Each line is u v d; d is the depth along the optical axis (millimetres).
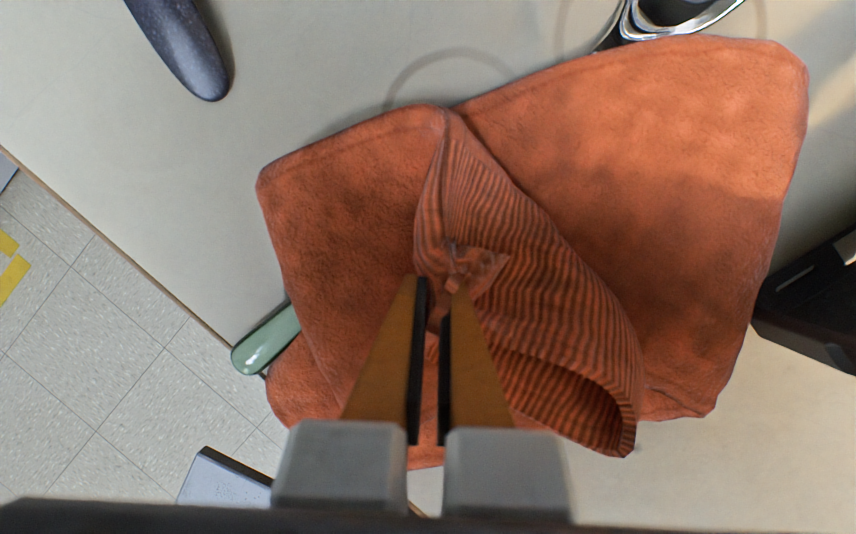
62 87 150
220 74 141
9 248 1124
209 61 139
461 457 54
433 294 93
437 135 115
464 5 138
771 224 120
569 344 100
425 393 129
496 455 54
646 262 128
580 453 153
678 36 120
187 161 150
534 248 116
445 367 77
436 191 99
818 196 138
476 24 138
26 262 1126
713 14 127
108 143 151
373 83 143
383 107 143
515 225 116
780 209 121
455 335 78
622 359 103
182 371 1133
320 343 122
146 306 1119
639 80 122
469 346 76
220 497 297
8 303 1143
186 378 1135
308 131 146
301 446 55
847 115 134
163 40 135
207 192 151
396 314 84
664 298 127
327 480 51
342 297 119
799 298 137
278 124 146
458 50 140
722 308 123
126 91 148
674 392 131
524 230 117
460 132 105
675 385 130
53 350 1151
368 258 119
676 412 142
